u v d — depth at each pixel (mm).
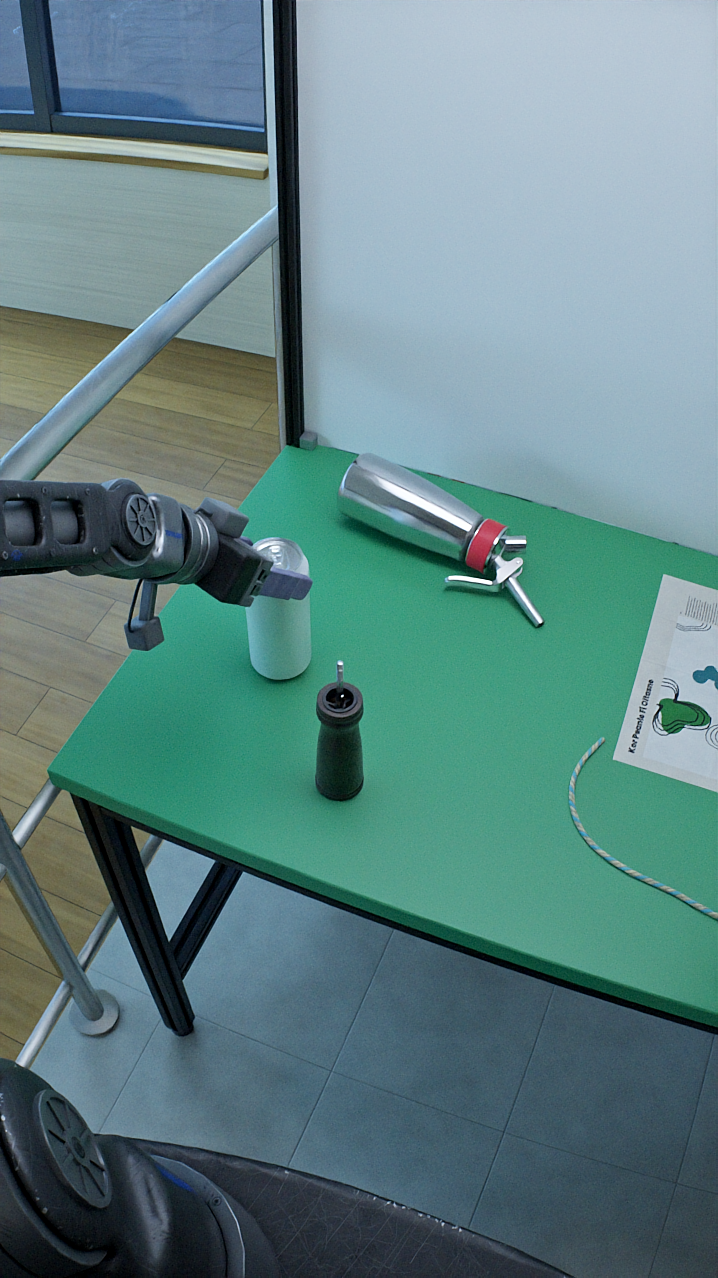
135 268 2909
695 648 1112
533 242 1032
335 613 1147
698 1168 1399
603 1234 1334
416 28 907
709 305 997
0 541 603
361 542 1228
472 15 875
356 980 1650
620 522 1249
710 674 1086
